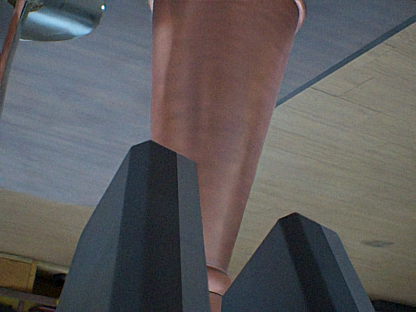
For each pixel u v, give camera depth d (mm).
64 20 208
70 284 87
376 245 3311
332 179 2515
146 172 85
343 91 1846
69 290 86
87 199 434
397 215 2817
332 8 198
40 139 340
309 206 2867
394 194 2576
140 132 312
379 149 2187
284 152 2326
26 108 304
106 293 63
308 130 2124
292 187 2665
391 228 3007
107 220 84
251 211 3058
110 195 92
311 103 1942
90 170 376
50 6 201
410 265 3610
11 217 3839
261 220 3172
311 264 87
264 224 3231
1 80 184
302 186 2638
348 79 1779
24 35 220
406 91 1794
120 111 292
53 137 334
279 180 2608
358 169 2381
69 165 373
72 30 213
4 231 4233
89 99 285
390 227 2995
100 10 200
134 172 86
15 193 3329
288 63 233
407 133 2042
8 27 187
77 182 401
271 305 89
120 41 234
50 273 5326
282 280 89
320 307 79
